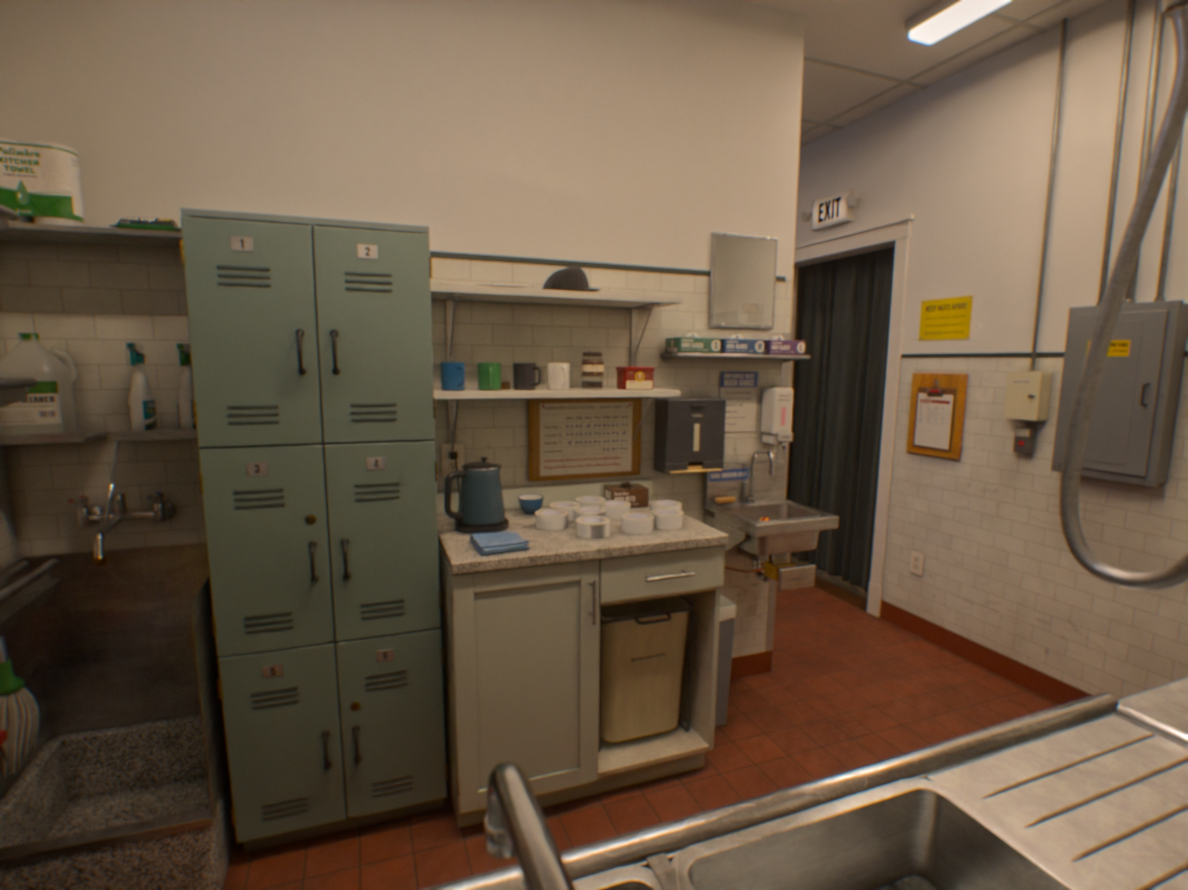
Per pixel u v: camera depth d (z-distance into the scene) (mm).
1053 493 2645
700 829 726
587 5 2205
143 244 1803
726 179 2500
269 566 1663
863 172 3564
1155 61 2169
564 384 2171
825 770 2219
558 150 2243
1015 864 704
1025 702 2671
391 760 1861
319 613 1727
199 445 1564
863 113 3483
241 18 1845
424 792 1913
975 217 2925
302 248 1584
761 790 2113
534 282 2281
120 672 1973
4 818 1582
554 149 2238
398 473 1750
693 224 2476
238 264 1538
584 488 2448
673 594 2027
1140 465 2246
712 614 2114
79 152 1752
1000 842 721
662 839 710
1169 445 2226
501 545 1820
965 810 765
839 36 2665
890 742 2387
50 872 1481
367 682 1800
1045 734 938
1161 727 934
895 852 812
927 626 3290
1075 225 2508
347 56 1961
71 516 1871
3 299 1737
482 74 2114
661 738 2214
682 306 2510
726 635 2429
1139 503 2340
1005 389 2829
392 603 1796
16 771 1725
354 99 1986
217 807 1659
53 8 1682
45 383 1667
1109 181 2381
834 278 4175
